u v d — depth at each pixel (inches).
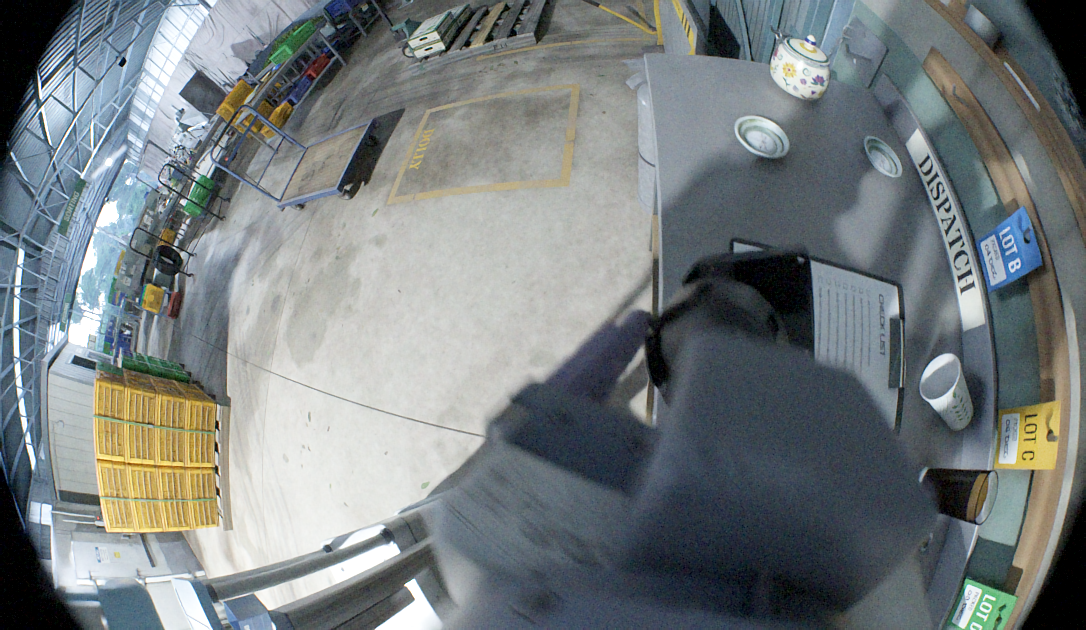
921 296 10.96
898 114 12.54
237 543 56.54
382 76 97.81
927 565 5.65
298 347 66.37
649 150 39.48
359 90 99.72
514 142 66.24
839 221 13.69
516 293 55.65
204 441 58.96
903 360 10.18
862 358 11.48
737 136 15.72
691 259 15.36
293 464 57.90
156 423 41.99
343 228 73.08
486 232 60.74
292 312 70.43
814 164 14.92
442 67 86.48
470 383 53.11
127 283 118.51
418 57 84.70
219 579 10.65
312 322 67.04
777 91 16.98
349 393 58.66
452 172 68.01
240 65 150.16
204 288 98.68
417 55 83.79
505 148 66.29
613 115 62.45
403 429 53.65
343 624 11.06
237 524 58.32
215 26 95.97
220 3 78.25
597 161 59.66
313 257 73.67
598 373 3.80
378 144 80.48
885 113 14.16
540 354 51.74
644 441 2.08
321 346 64.13
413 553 21.18
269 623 44.51
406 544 25.42
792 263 6.04
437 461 50.57
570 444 2.02
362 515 50.62
